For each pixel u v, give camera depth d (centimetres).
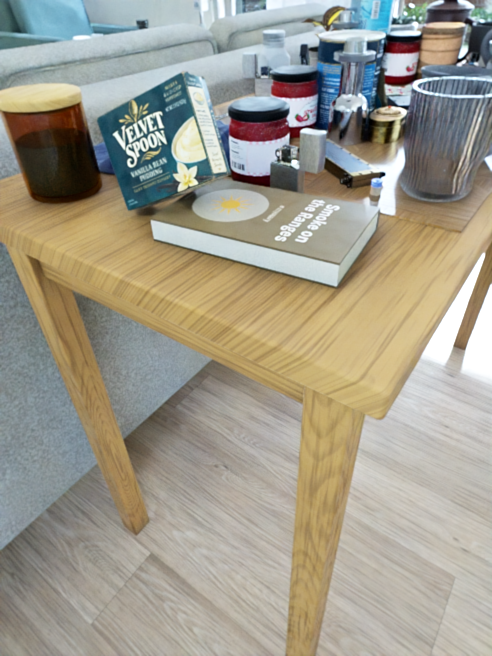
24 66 72.7
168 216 39.7
